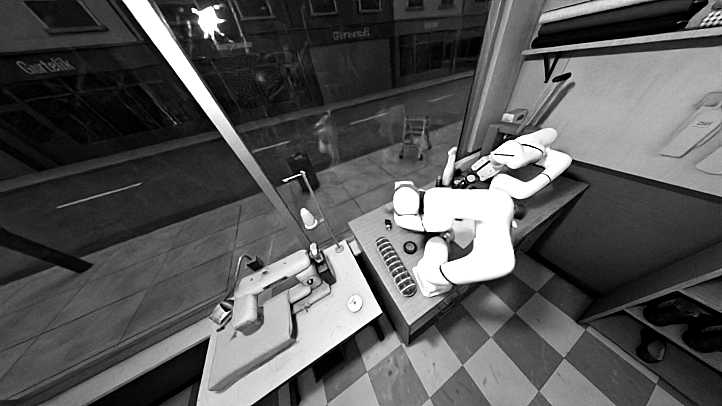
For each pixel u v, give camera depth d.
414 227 0.472
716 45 0.644
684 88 0.724
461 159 1.344
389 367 1.178
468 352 1.183
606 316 1.161
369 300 0.845
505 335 1.226
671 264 0.930
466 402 1.018
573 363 1.081
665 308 0.848
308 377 1.193
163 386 1.109
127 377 0.842
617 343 1.059
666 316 0.842
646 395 0.954
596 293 1.293
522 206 0.924
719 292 0.737
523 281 1.481
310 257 0.787
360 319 0.787
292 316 0.835
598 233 1.147
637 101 0.829
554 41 0.862
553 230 1.374
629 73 0.818
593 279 1.276
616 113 0.895
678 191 0.831
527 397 1.003
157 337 0.928
